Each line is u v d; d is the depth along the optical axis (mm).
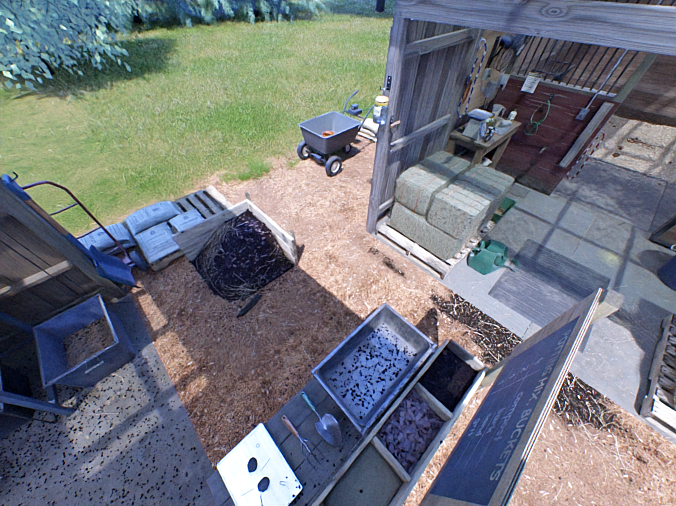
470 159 3810
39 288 2253
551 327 942
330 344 2408
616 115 5239
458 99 2945
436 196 2539
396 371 1568
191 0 13339
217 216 2954
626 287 2828
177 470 1810
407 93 2390
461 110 3167
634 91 4917
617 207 3732
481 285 2843
